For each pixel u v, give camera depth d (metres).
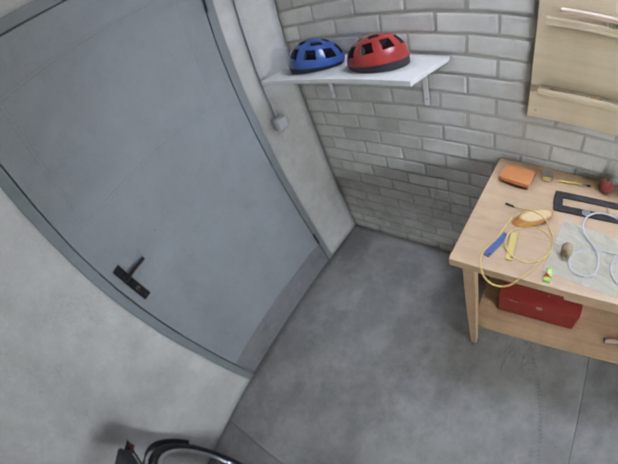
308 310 1.680
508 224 1.020
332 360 1.489
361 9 0.898
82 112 0.308
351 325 1.640
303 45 0.874
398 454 1.200
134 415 0.573
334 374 1.437
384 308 1.728
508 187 1.149
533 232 0.999
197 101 0.765
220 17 0.699
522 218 1.013
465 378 1.479
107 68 0.343
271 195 1.313
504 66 0.962
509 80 1.002
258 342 1.383
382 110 1.269
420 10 0.869
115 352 0.537
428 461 1.190
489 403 1.395
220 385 1.117
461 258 0.921
